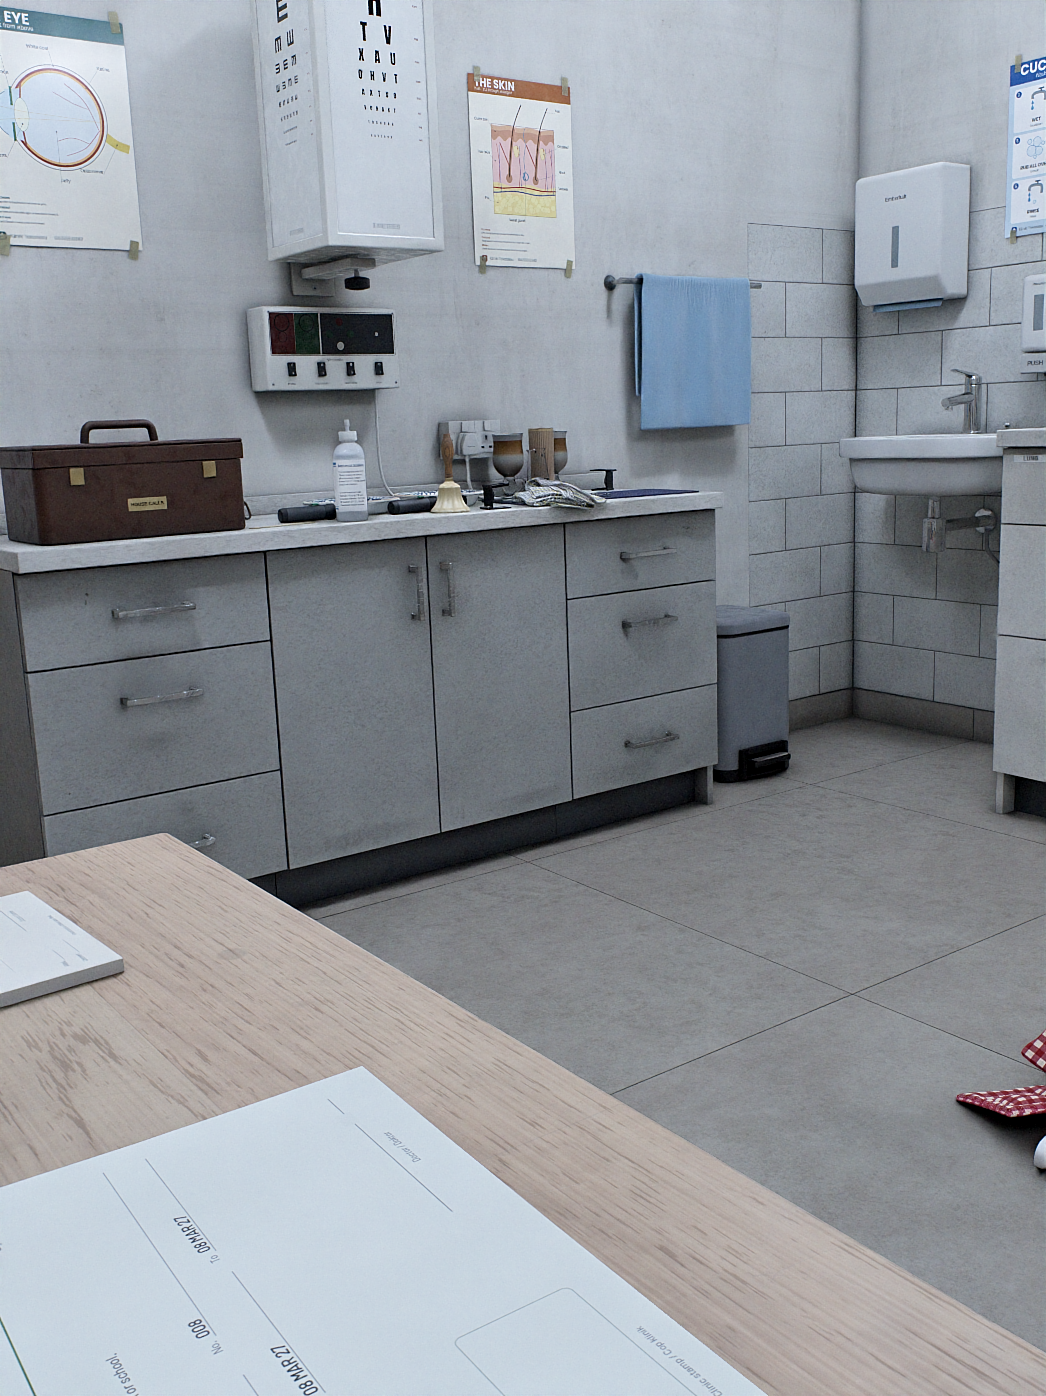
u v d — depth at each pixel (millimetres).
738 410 3597
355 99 2545
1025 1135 1751
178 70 2668
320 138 2517
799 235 3744
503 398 3235
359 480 2564
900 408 3851
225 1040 451
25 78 2501
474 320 3156
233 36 2724
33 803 2330
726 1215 342
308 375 2831
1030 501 2916
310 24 2486
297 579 2518
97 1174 372
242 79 2748
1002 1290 1448
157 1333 305
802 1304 307
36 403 2596
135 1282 324
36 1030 464
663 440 3553
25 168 2523
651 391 3402
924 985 2215
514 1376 287
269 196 2719
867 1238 1547
